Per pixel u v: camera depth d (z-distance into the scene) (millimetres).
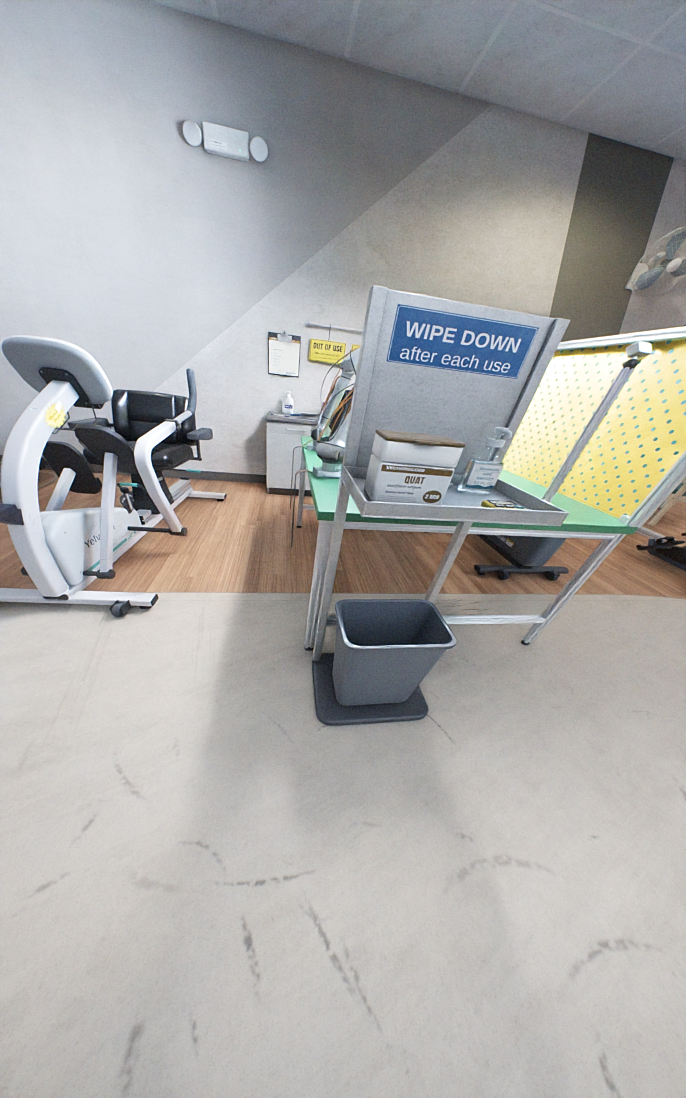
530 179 2170
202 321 2449
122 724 1000
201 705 1084
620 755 1085
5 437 2801
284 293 2401
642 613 1892
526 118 1999
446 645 891
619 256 2493
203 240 2174
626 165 2180
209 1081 515
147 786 862
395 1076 536
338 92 1855
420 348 630
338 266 2339
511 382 691
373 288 555
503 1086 538
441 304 589
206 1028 556
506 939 686
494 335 630
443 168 2092
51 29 1632
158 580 1676
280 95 1839
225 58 1742
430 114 1945
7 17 1598
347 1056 547
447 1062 552
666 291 2679
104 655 1222
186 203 2059
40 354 1210
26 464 1141
